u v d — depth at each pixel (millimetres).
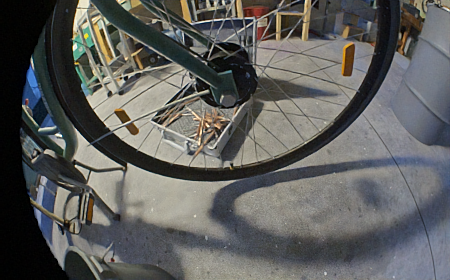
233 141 600
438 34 246
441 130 438
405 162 499
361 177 481
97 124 171
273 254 338
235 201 447
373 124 653
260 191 470
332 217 401
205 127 580
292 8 1637
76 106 116
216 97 172
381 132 619
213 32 594
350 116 349
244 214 420
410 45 1620
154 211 396
